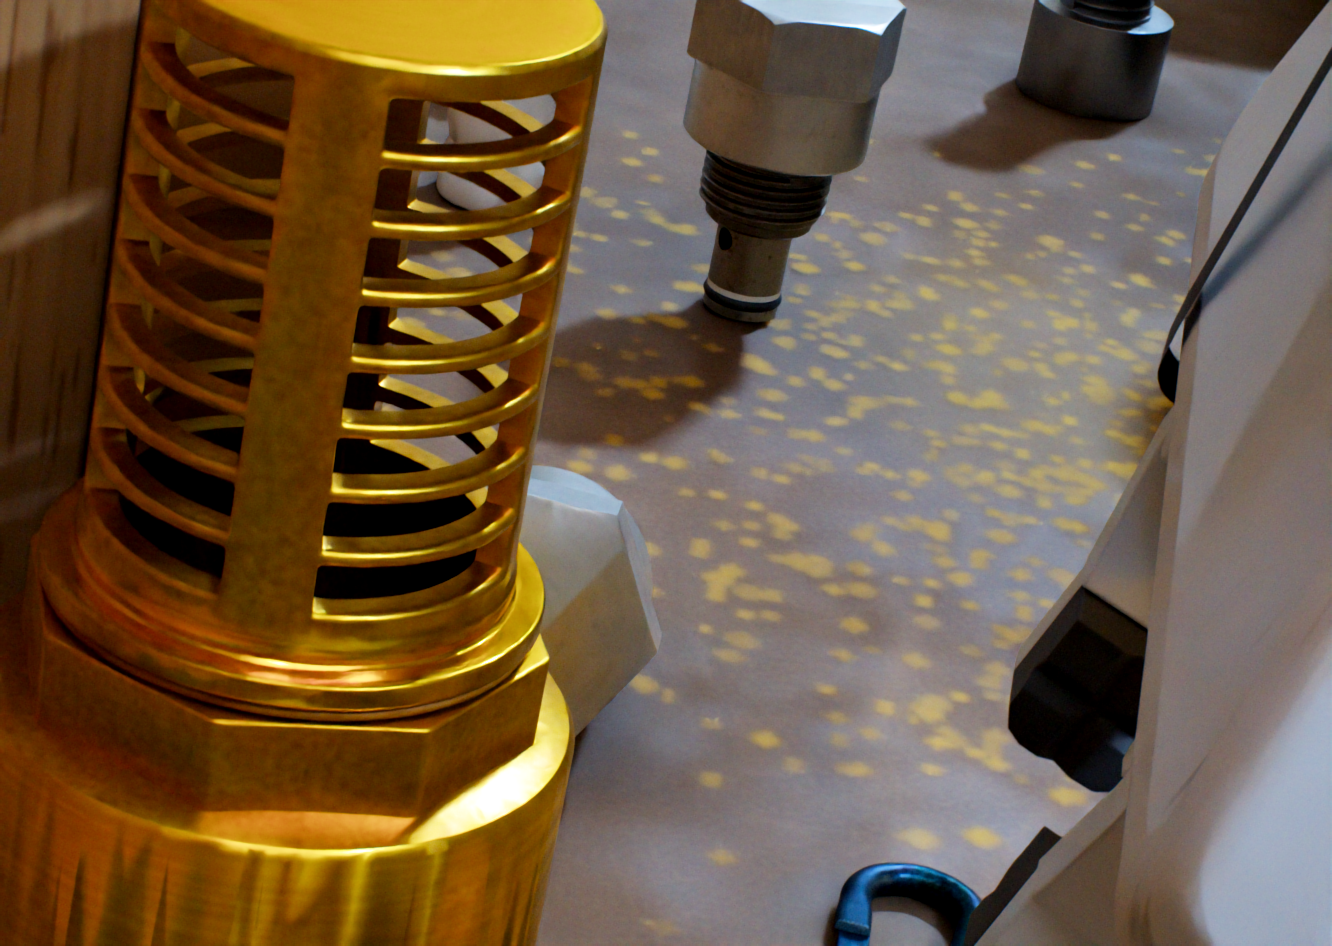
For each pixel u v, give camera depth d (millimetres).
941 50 756
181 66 302
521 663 329
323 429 303
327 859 312
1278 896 266
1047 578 526
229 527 308
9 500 358
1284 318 350
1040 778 469
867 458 554
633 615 435
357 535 349
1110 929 338
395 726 314
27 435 355
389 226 295
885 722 475
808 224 587
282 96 346
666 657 481
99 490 325
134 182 310
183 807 313
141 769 316
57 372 353
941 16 779
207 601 311
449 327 571
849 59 566
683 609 495
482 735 324
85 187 345
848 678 485
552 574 434
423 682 314
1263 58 795
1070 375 601
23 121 340
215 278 353
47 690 319
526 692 329
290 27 292
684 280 608
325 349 299
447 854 318
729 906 426
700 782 452
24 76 337
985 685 491
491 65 292
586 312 587
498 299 304
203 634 312
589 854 431
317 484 305
